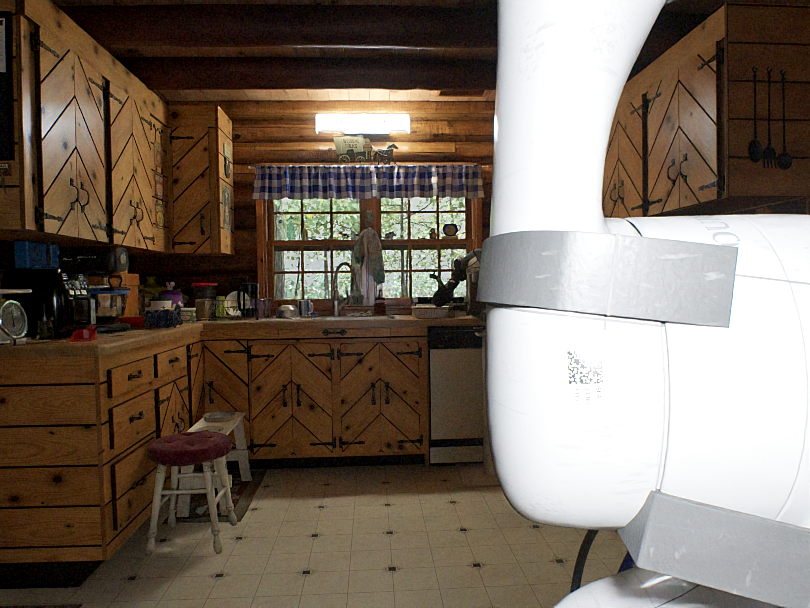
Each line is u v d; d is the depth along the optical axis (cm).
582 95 14.0
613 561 227.1
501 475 16.3
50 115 220.4
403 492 308.7
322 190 392.4
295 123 396.7
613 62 14.6
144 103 316.4
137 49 306.7
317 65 319.4
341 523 269.0
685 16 271.5
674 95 269.6
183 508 276.2
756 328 12.9
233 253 391.6
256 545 246.6
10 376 209.1
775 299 13.1
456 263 351.5
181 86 320.6
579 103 13.9
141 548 244.4
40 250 245.3
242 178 395.3
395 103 400.1
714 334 12.9
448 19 263.0
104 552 213.3
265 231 397.2
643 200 303.5
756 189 232.7
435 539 250.4
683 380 12.8
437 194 390.0
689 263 12.9
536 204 14.1
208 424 299.6
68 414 210.8
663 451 13.3
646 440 13.1
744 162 232.0
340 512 282.3
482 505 288.5
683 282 12.9
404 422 343.2
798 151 233.2
